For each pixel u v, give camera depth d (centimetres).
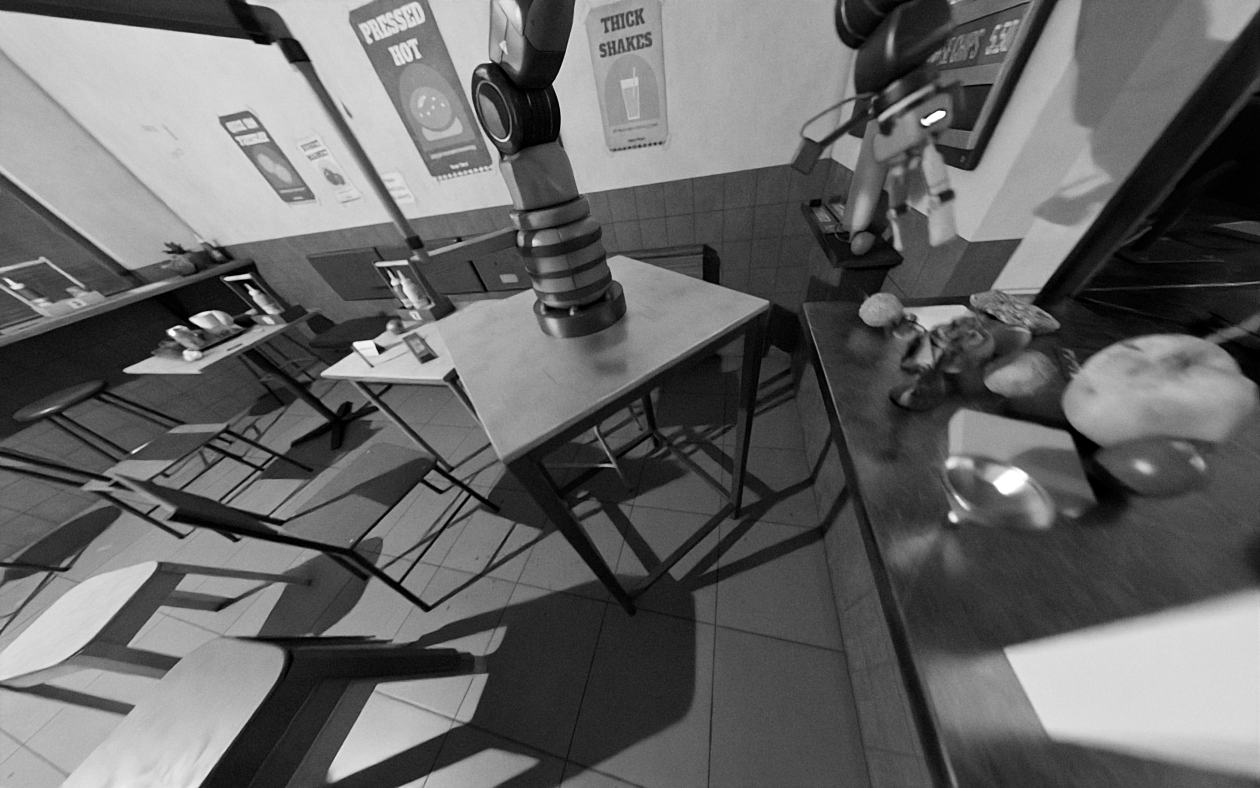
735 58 116.1
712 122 129.9
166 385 220.3
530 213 49.8
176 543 163.3
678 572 117.3
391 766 90.4
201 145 181.6
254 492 182.9
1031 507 24.3
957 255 54.7
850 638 90.8
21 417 150.5
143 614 95.0
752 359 70.0
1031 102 42.1
